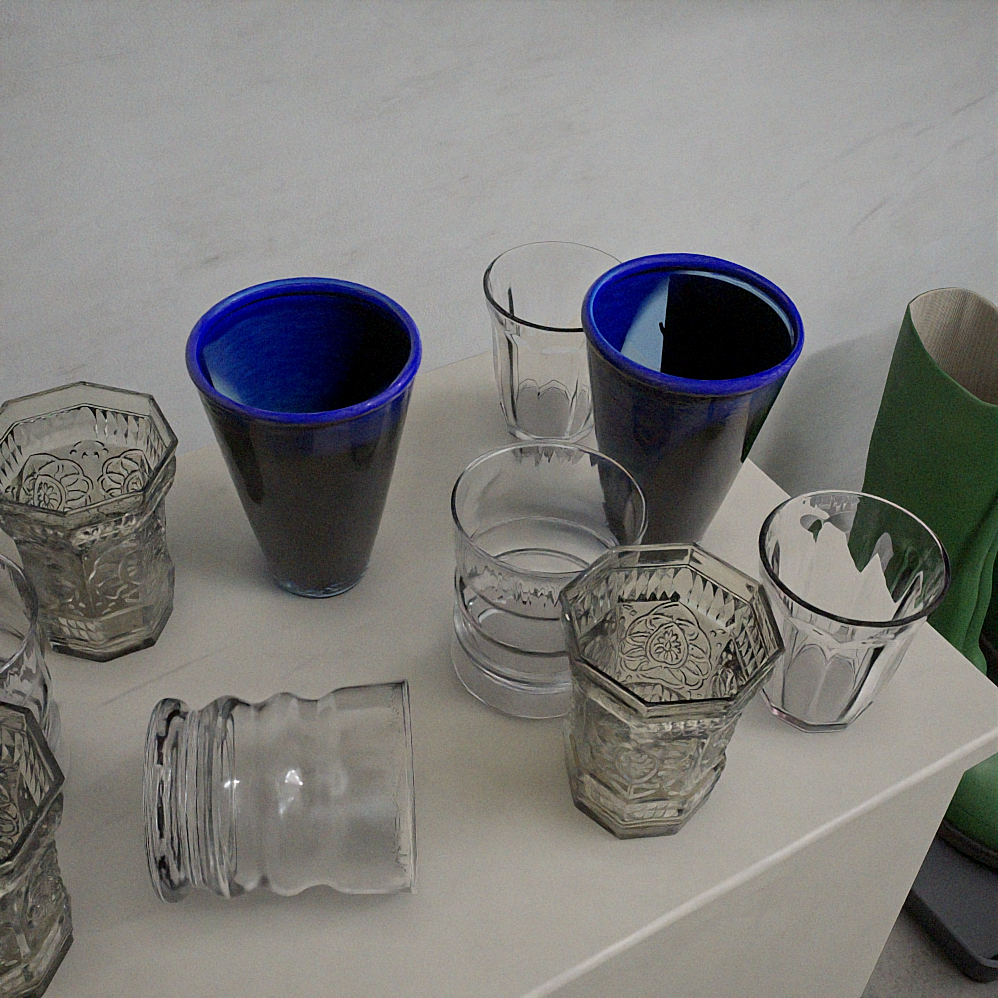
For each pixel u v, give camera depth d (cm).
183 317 76.9
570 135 84.0
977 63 100.8
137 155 69.4
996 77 103.0
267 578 68.5
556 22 78.3
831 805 60.5
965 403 98.3
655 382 59.7
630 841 58.7
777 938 68.5
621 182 88.7
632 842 58.6
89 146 67.7
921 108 100.5
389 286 83.6
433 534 71.2
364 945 54.6
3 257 68.9
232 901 55.7
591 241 90.6
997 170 110.4
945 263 114.5
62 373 74.9
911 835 69.9
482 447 76.3
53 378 74.8
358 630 66.3
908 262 111.5
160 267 74.1
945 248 113.2
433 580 68.9
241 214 74.8
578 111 83.2
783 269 103.3
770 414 114.2
